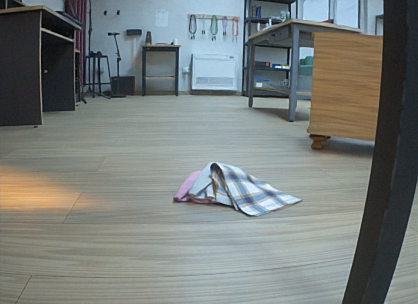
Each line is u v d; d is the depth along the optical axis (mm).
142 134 1620
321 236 597
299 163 1139
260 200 755
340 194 828
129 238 574
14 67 1700
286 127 1997
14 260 460
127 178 919
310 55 5467
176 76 4797
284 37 2255
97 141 1427
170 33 5008
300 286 442
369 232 321
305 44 2484
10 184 814
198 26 5049
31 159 1086
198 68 5031
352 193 836
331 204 759
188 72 5179
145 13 4857
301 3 5287
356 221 660
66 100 2569
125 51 4965
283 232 616
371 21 5473
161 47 4657
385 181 296
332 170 1058
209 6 4988
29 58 1705
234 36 5182
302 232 615
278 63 5416
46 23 2064
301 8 5311
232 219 673
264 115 2611
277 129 1901
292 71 2168
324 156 1257
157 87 5202
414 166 287
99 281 438
